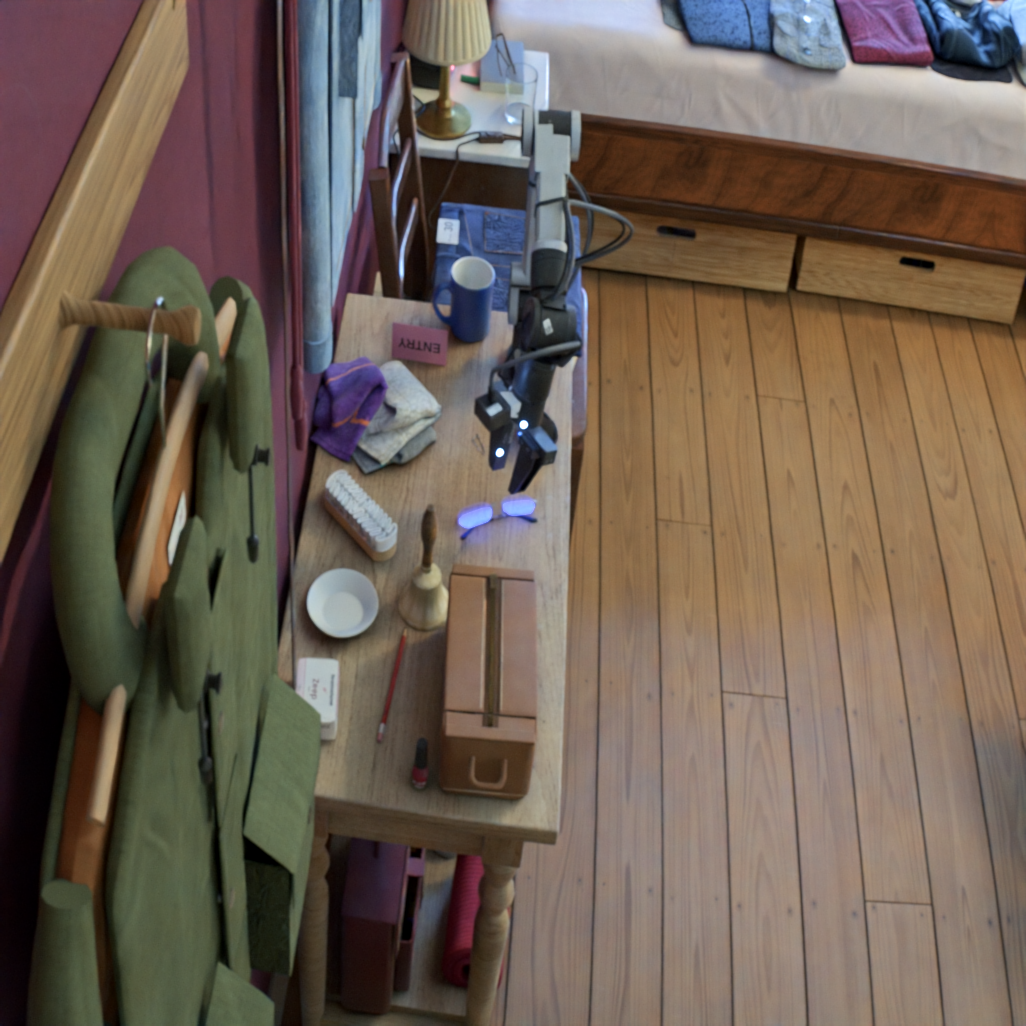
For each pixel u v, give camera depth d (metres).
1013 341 3.515
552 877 2.524
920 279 3.542
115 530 0.892
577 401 2.719
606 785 2.657
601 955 2.404
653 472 3.240
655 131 3.422
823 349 3.518
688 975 2.359
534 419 1.969
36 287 0.803
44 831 0.940
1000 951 2.302
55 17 0.843
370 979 2.105
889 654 2.821
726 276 3.674
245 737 1.217
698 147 3.415
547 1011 2.336
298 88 1.534
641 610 2.956
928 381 3.414
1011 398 3.353
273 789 1.266
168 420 0.922
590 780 2.667
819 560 3.020
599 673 2.848
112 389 0.857
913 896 2.413
